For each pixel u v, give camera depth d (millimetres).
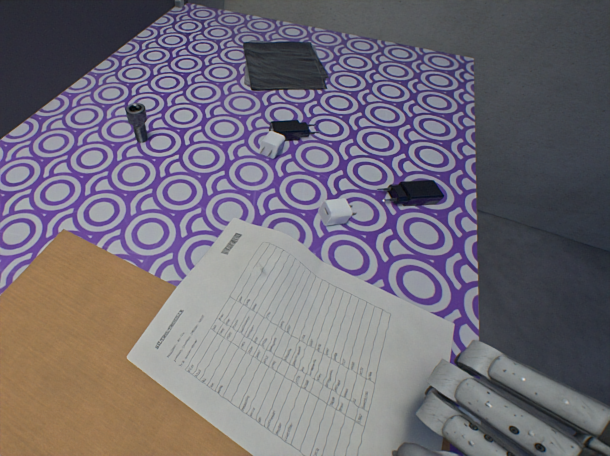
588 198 1142
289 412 264
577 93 936
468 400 160
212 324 309
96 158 457
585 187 1119
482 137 1152
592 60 869
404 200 387
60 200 411
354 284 336
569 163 1085
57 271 346
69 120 511
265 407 267
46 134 491
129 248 367
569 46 869
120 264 350
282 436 255
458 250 359
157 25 713
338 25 1092
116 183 428
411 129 487
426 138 474
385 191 413
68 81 561
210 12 751
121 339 302
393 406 266
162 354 293
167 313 316
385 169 437
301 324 310
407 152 456
